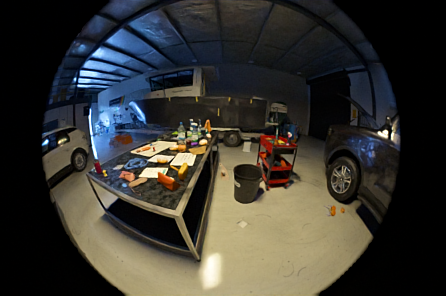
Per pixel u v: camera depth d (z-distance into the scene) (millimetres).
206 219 1109
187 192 581
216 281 405
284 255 584
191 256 594
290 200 1411
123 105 7744
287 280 267
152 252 587
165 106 3823
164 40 3310
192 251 536
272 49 4002
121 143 4384
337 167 1190
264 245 776
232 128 3999
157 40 3145
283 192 1633
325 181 1667
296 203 1317
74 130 1118
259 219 1160
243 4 1424
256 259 623
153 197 496
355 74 1711
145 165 847
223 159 3096
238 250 759
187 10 1681
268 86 6931
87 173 475
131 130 5267
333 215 784
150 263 445
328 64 3079
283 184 1859
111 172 626
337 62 2388
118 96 7504
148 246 642
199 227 786
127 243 548
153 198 489
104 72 3817
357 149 739
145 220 731
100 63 2562
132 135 6456
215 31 3149
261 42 3646
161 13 1492
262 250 719
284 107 4498
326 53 2366
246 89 7111
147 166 834
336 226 597
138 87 7291
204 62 6588
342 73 2500
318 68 4063
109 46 1814
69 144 886
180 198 526
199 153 1178
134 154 1070
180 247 558
